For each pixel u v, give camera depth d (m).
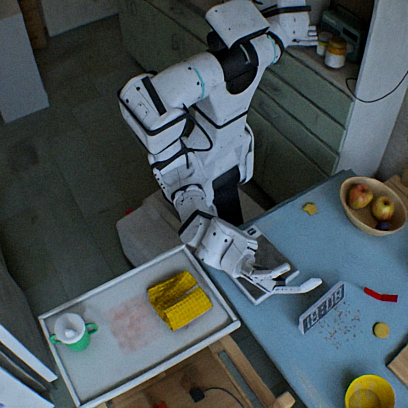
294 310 1.042
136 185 2.331
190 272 1.110
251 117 1.963
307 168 1.734
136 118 0.891
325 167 1.618
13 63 2.479
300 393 0.901
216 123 1.074
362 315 1.021
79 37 3.528
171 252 1.139
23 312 1.523
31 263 2.005
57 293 1.896
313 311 0.978
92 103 2.848
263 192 2.277
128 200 2.262
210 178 1.222
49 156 2.510
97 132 2.640
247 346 1.719
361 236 1.183
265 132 1.911
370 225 1.198
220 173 1.266
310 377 0.924
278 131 1.823
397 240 1.169
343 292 1.042
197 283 1.056
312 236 1.190
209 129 1.118
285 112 1.705
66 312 1.036
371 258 1.133
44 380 1.466
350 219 1.197
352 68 1.438
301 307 1.046
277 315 1.035
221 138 1.123
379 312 1.023
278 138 1.835
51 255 2.037
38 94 2.740
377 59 1.239
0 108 2.648
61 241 2.092
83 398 0.888
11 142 2.615
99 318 1.025
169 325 0.988
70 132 2.652
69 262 2.009
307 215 1.240
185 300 1.004
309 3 1.542
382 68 1.291
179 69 0.896
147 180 2.354
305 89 1.516
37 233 2.127
